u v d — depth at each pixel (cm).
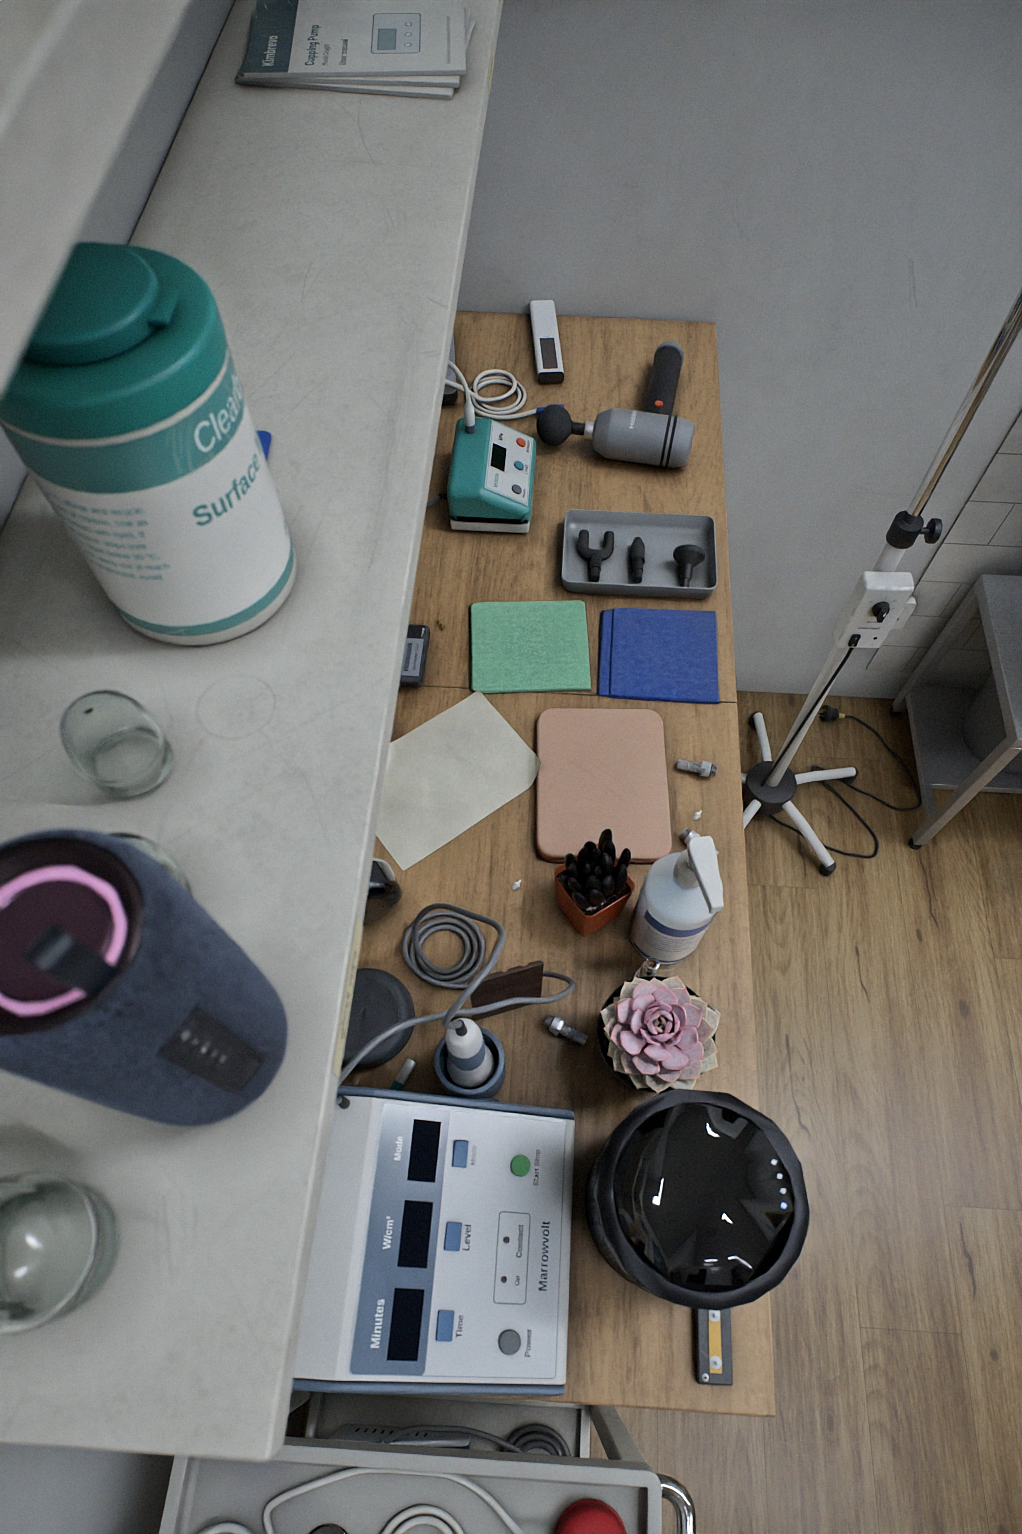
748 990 82.3
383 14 79.5
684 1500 83.9
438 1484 70.3
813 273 119.8
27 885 26.1
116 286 35.9
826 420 140.5
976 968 178.4
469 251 119.9
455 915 84.9
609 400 118.6
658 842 87.4
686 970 83.1
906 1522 138.0
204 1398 33.4
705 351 123.2
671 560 105.5
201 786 45.2
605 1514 67.7
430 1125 67.5
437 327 61.8
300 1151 37.4
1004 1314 150.9
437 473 112.2
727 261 119.0
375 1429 101.3
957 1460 141.6
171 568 43.4
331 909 42.3
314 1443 71.1
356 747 46.3
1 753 46.0
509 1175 68.0
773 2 94.3
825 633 187.9
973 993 176.1
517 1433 103.3
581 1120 77.0
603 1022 72.8
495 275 122.7
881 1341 149.0
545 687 96.9
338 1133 65.7
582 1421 103.2
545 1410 105.0
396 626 50.0
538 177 111.1
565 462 113.2
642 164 109.1
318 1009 40.1
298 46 76.8
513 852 88.5
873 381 133.8
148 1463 83.7
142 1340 34.2
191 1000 27.3
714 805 91.1
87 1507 71.9
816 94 101.5
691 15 95.7
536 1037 80.2
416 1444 97.1
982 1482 140.3
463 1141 67.6
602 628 100.8
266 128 73.1
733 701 96.9
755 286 121.9
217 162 70.8
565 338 124.3
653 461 110.6
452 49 76.7
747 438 144.5
